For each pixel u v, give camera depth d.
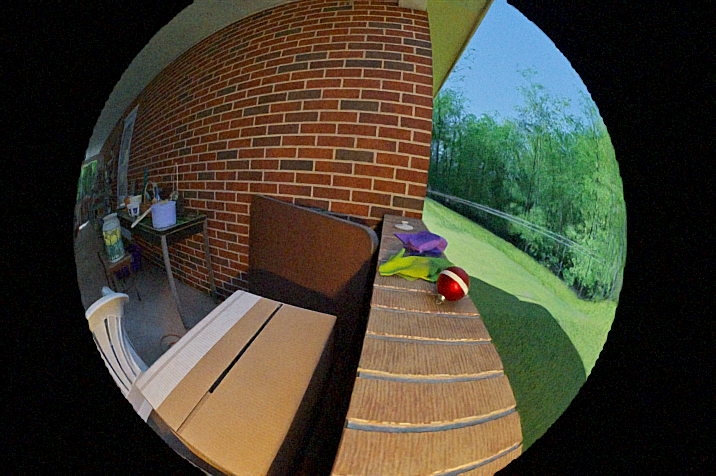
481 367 0.201
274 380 0.312
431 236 0.690
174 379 0.216
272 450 0.165
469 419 0.130
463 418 0.132
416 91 0.938
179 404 0.168
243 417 0.212
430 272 0.443
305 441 0.326
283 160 1.163
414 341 0.269
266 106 1.090
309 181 1.169
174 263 1.606
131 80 0.672
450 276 0.342
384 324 0.300
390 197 1.117
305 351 0.403
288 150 1.143
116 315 0.231
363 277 0.694
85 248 1.053
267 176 1.204
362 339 1.384
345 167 1.117
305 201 1.202
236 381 0.284
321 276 0.827
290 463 0.213
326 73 0.986
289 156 1.151
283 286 1.023
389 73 0.933
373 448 0.112
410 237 0.741
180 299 1.406
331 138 1.087
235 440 0.158
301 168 1.158
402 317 0.318
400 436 0.124
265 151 1.169
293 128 1.105
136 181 1.486
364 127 1.043
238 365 0.323
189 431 0.122
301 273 0.912
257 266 1.212
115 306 0.234
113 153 1.629
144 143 1.364
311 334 0.458
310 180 1.167
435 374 0.203
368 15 0.813
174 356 0.271
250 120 1.128
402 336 0.276
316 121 1.076
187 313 1.279
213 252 1.436
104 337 0.124
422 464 0.085
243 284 1.450
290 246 0.955
